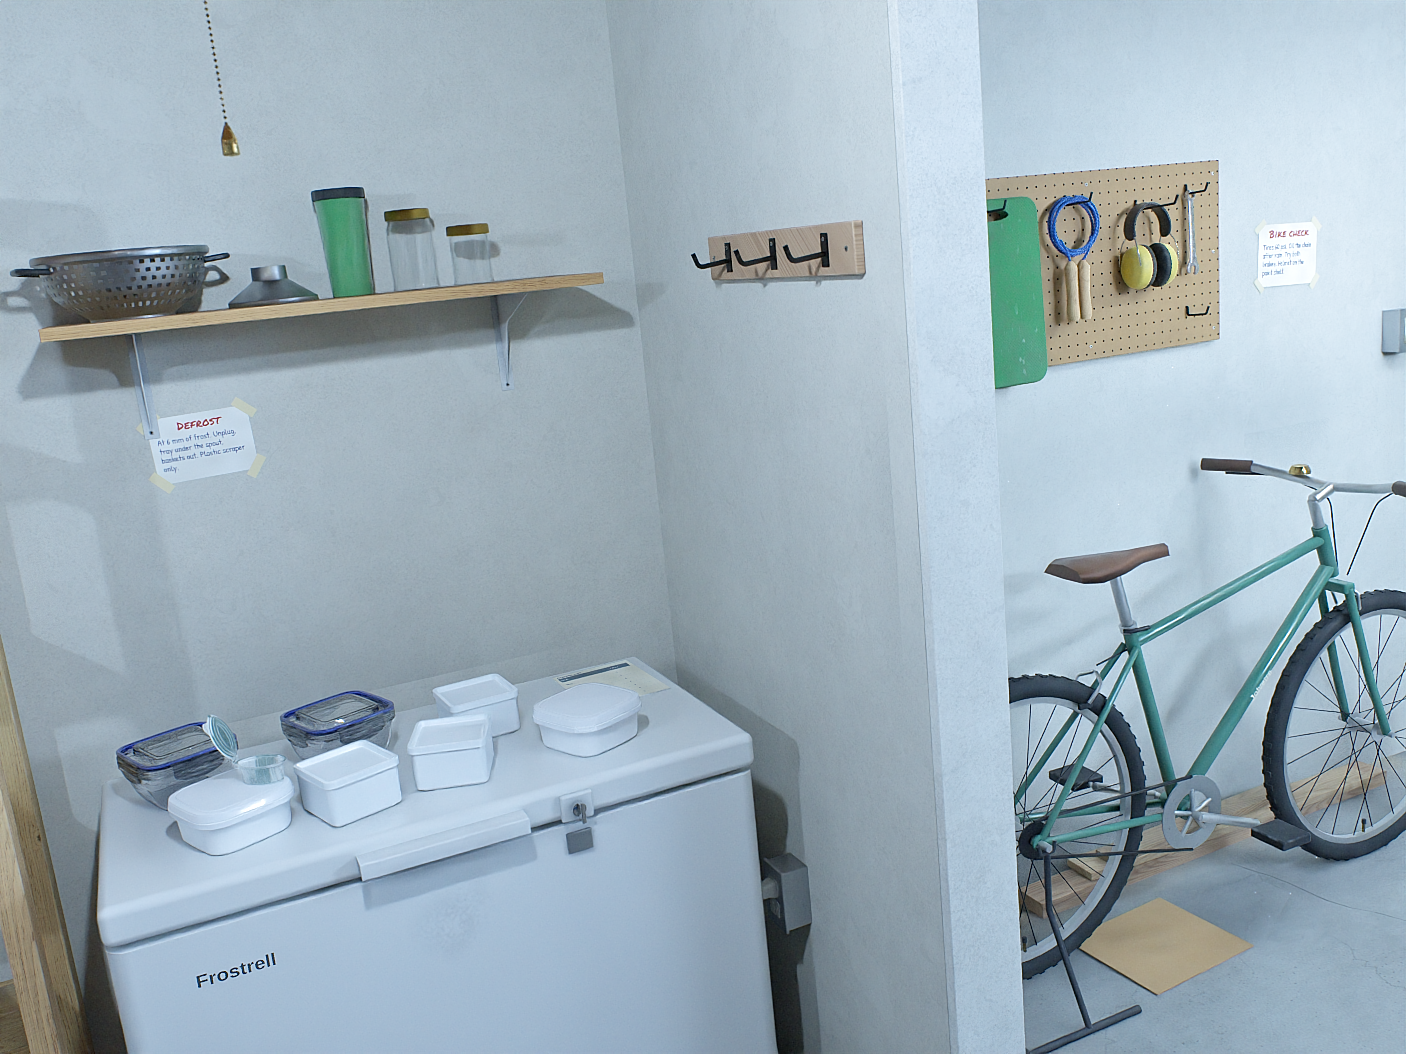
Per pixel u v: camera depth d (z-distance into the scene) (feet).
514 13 7.237
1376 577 11.231
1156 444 9.864
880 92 5.062
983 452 5.378
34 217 6.376
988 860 5.750
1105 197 9.180
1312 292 10.336
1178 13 9.294
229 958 5.488
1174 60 9.347
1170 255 9.198
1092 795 10.158
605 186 7.628
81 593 6.739
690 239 6.956
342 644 7.378
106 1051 7.165
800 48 5.557
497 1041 6.107
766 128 5.961
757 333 6.419
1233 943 8.986
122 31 6.415
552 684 7.488
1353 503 10.949
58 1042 5.923
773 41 5.759
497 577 7.721
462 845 5.738
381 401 7.256
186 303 6.737
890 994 6.369
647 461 8.029
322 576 7.267
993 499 5.440
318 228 6.963
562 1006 6.230
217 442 6.893
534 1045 6.197
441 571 7.564
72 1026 6.833
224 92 6.658
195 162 6.651
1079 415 9.487
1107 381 9.552
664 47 6.826
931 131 5.020
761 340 6.392
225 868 5.506
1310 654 9.351
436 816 5.825
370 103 6.978
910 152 4.994
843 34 5.230
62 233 6.440
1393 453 11.070
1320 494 9.175
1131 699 10.177
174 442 6.805
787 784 7.059
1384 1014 8.095
